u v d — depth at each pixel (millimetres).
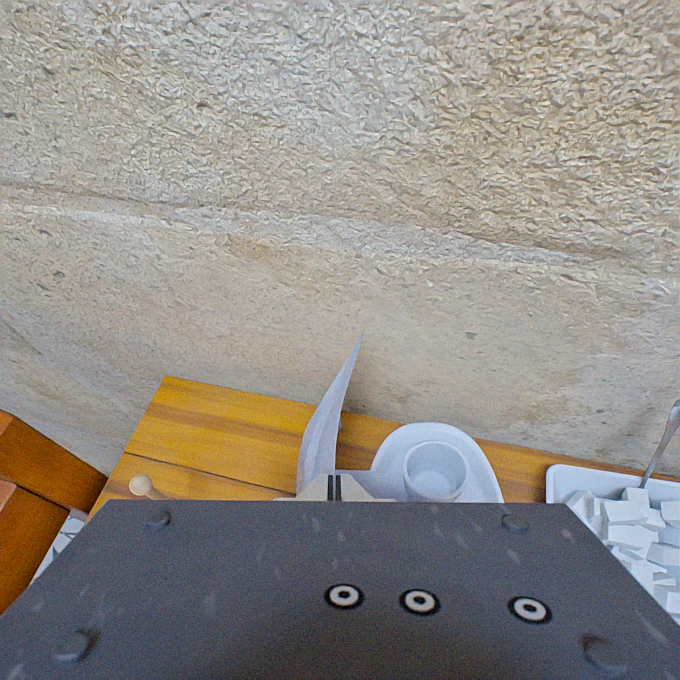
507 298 282
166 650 92
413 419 452
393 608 103
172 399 442
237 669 88
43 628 97
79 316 452
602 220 223
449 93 192
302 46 192
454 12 169
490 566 117
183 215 296
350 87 200
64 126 259
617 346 293
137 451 416
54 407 750
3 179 311
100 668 88
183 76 216
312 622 99
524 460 382
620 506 300
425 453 354
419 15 172
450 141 209
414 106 200
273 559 119
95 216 318
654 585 300
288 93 210
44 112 254
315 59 194
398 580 112
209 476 398
